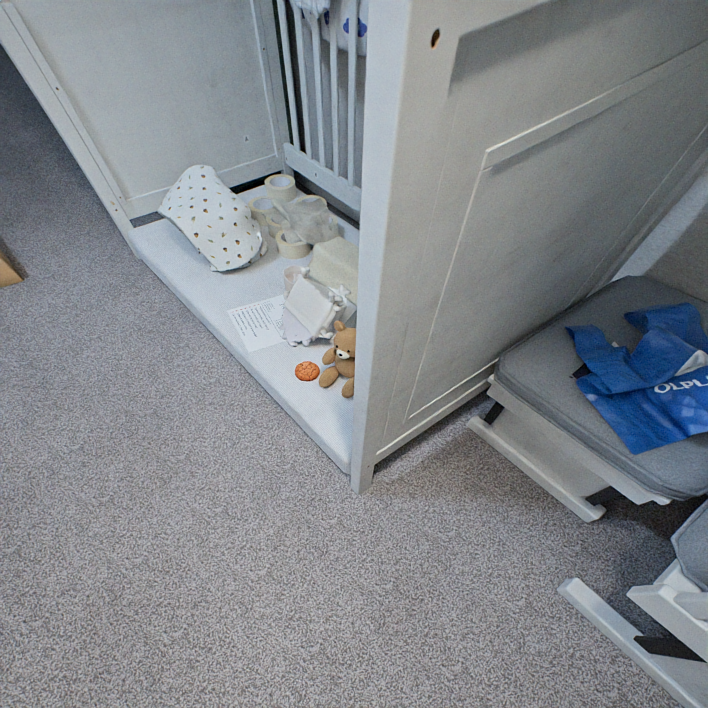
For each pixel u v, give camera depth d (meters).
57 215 1.600
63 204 1.642
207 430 1.059
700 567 0.531
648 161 0.542
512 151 0.340
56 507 0.939
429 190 0.313
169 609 0.819
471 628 0.802
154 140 1.253
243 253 1.164
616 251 0.773
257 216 1.343
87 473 0.987
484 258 0.456
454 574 0.858
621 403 0.668
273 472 0.990
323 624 0.804
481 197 0.360
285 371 1.010
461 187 0.335
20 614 0.818
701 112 0.532
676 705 0.747
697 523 0.568
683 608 0.531
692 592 0.552
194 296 1.173
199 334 1.258
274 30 1.247
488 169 0.337
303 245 1.238
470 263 0.444
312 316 0.977
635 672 0.770
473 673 0.762
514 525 0.919
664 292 0.840
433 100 0.244
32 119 2.004
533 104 0.319
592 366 0.689
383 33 0.217
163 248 1.292
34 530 0.910
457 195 0.340
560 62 0.306
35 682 0.758
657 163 0.567
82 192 1.694
